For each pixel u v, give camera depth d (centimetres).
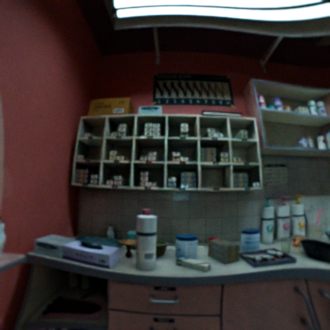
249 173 112.0
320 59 135.5
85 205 112.6
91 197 113.7
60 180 95.1
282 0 75.0
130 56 141.2
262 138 100.7
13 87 56.1
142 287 57.8
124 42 146.5
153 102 128.4
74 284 81.0
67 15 83.3
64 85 92.7
